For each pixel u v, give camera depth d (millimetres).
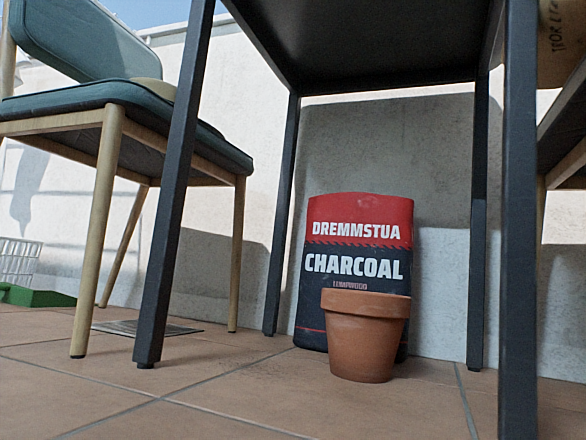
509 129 404
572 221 795
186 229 1161
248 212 1091
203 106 1229
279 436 350
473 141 826
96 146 868
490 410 500
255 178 1104
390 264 767
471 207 802
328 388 525
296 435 359
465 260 857
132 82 626
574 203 800
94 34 969
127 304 1191
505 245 385
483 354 809
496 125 887
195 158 834
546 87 531
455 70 875
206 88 1239
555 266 791
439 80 885
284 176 980
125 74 1046
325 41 841
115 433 323
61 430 319
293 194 1049
